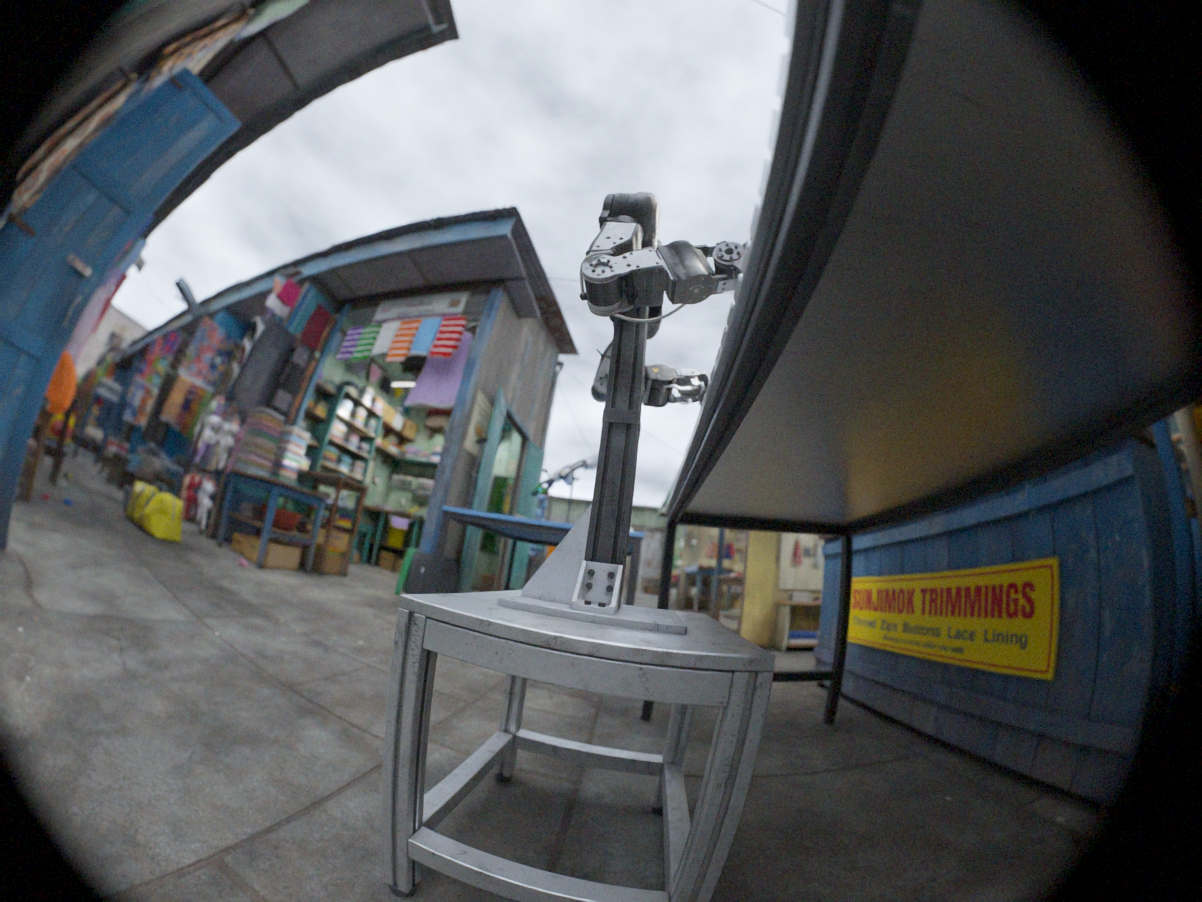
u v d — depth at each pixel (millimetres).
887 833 311
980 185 98
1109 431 169
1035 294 134
